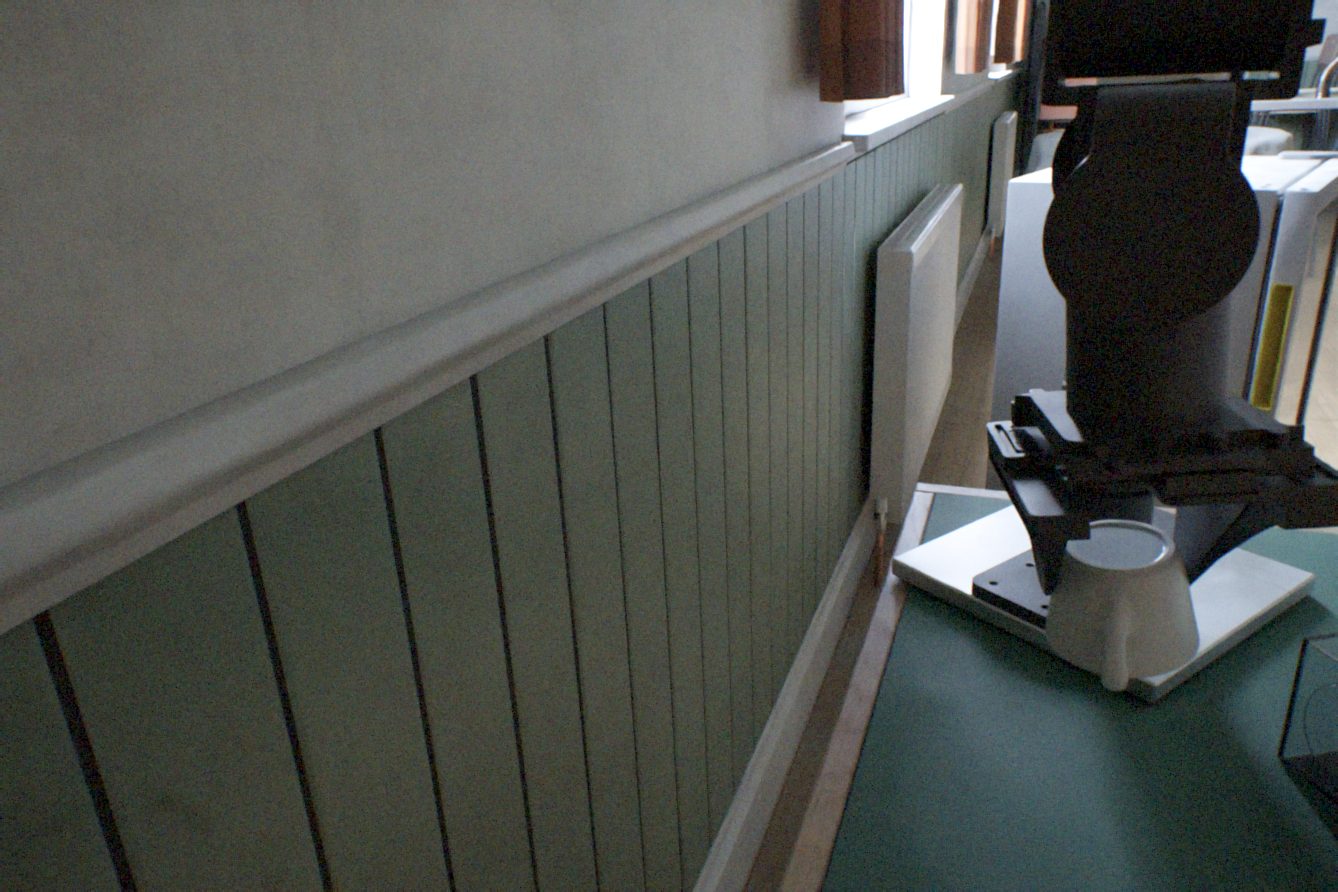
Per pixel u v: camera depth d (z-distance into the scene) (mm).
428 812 596
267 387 434
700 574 1071
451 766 618
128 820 390
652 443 898
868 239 1893
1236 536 390
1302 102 5128
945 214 2316
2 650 335
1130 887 444
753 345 1188
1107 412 364
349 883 528
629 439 845
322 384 447
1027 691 584
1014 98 7424
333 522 490
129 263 376
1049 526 352
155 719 398
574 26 698
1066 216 289
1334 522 335
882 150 1951
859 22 1266
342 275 490
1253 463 333
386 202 518
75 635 361
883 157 1974
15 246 333
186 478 375
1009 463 398
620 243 753
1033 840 473
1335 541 738
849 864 465
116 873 388
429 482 568
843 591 1884
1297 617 644
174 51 386
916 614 670
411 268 543
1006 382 1774
